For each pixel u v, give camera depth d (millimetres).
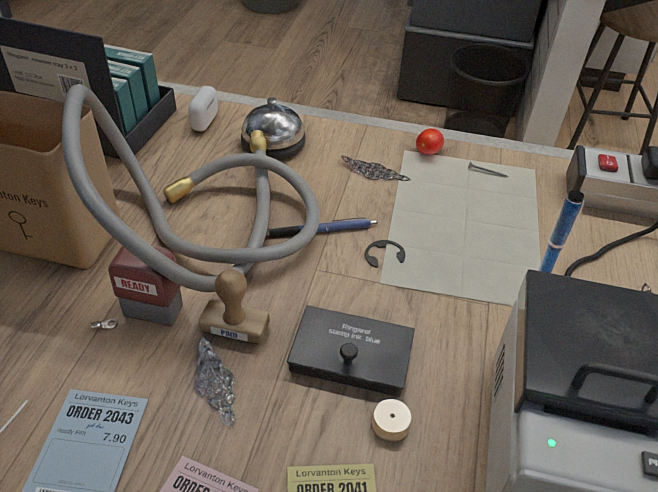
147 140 814
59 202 588
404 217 729
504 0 2082
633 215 748
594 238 717
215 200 739
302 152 812
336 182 771
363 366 561
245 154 732
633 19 1948
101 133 766
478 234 713
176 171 775
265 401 553
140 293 575
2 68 744
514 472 421
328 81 2510
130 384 560
